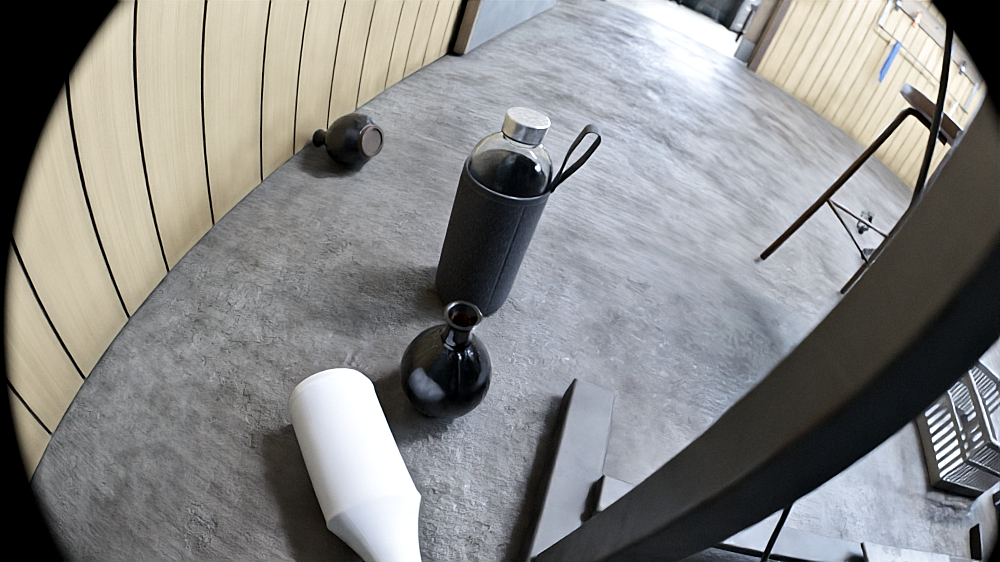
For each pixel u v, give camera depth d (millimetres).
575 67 1316
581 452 455
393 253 597
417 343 427
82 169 255
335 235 588
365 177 681
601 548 251
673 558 221
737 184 1097
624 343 615
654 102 1314
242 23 382
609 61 1493
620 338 618
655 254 765
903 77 2254
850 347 121
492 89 1018
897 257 107
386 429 381
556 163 861
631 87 1346
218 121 445
